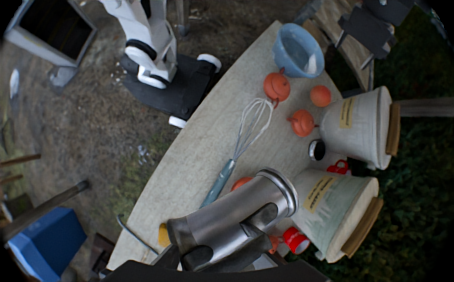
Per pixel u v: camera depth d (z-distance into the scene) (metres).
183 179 0.340
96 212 0.877
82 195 0.830
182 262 0.083
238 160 0.372
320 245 0.223
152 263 0.053
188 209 0.348
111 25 0.767
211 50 1.051
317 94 0.369
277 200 0.139
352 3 0.354
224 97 0.350
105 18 0.724
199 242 0.107
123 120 0.926
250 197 0.142
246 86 0.362
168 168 0.329
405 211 0.191
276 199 0.139
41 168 0.629
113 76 0.862
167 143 1.032
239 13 1.075
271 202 0.136
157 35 0.343
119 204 0.947
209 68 0.858
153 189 0.322
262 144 0.386
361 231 0.182
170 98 0.855
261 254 0.079
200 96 0.881
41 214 0.254
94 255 0.799
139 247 0.316
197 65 0.856
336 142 0.369
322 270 0.361
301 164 0.430
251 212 0.129
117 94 0.891
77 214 0.801
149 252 0.325
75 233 0.667
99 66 0.806
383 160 0.216
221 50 1.072
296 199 0.139
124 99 0.913
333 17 0.395
